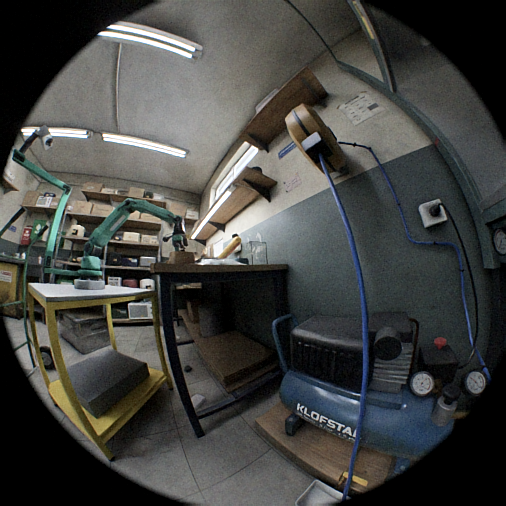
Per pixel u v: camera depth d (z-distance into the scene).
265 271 0.682
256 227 1.041
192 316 1.423
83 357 0.347
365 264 0.442
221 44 0.378
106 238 0.452
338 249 0.542
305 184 0.700
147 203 0.538
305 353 0.306
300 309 0.666
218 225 1.490
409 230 0.309
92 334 0.545
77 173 1.001
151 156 1.532
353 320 0.336
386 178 0.355
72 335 0.394
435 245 0.230
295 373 0.325
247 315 1.049
